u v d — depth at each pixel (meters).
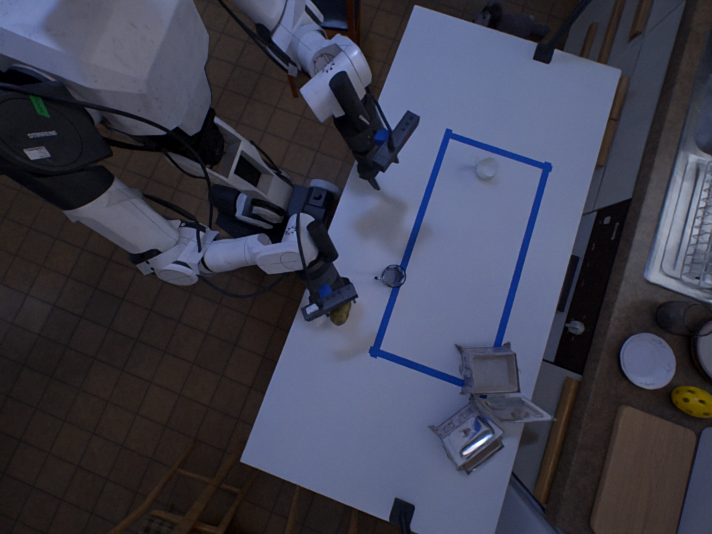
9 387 1.535
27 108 0.295
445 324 0.768
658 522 0.634
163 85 0.398
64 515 1.456
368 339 0.764
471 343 0.762
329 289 0.543
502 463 0.724
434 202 0.810
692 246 0.715
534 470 0.778
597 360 0.700
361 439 0.733
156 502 1.461
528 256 0.790
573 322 0.818
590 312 0.791
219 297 1.589
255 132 1.711
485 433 0.583
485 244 0.795
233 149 0.806
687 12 0.835
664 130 0.765
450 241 0.796
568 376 0.785
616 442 0.654
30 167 0.302
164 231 0.484
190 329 1.568
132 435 1.502
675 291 0.709
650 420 0.660
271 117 1.722
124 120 0.390
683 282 0.713
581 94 0.849
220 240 0.540
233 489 1.276
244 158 0.847
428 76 0.859
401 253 0.793
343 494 0.717
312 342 0.764
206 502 1.068
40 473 1.481
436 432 0.709
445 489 0.718
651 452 0.651
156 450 1.492
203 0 1.824
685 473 0.646
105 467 1.483
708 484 0.626
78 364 1.548
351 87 0.399
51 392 1.531
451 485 0.719
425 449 0.729
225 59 1.772
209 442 1.496
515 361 0.702
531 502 0.775
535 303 0.774
